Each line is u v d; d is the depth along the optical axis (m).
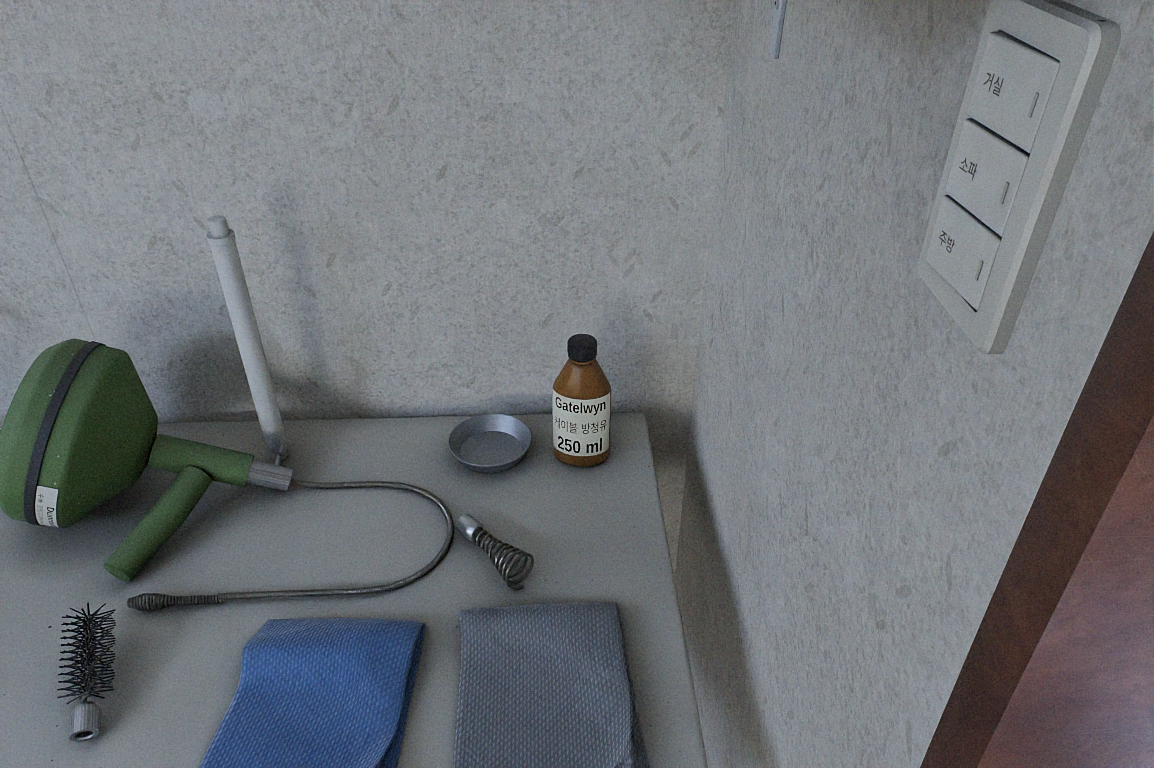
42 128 0.798
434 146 0.822
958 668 0.369
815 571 0.561
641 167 0.843
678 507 1.119
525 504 0.864
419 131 0.812
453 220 0.867
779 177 0.627
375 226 0.867
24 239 0.860
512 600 0.762
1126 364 0.248
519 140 0.822
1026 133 0.294
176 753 0.643
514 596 0.766
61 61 0.764
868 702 0.474
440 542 0.820
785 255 0.615
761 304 0.685
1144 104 0.250
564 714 0.664
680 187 0.857
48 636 0.730
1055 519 0.284
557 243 0.887
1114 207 0.263
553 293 0.922
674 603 0.760
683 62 0.786
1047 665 0.302
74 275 0.886
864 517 0.472
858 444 0.478
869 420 0.461
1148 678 0.309
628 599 0.764
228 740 0.646
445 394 0.995
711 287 0.889
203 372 0.962
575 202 0.861
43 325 0.918
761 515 0.700
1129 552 0.270
